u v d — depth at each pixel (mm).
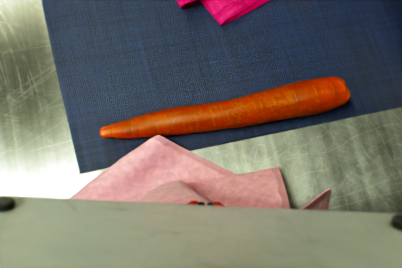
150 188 361
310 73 390
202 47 391
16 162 364
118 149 368
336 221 104
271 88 385
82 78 380
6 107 374
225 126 360
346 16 403
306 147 377
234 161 372
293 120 380
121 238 92
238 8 393
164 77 383
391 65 395
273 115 359
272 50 393
